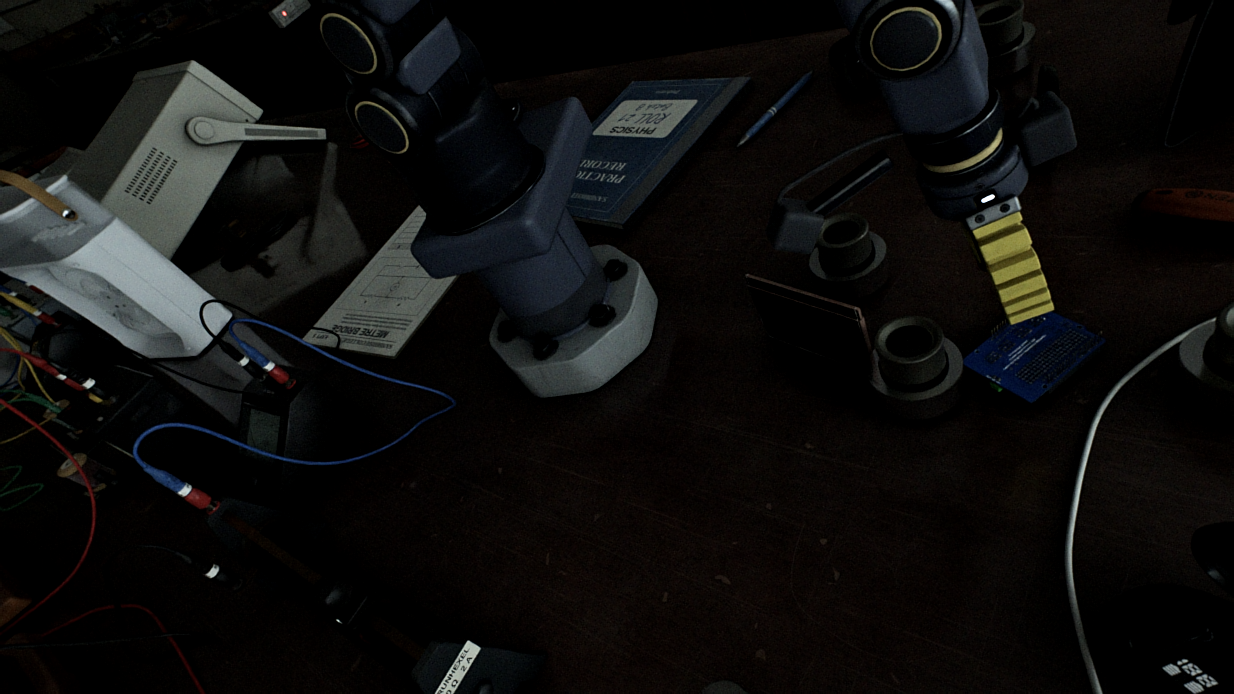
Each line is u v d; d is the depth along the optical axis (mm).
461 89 493
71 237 968
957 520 411
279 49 3828
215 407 907
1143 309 449
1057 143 339
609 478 544
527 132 593
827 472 467
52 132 7703
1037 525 390
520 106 627
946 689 358
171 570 713
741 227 682
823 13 2069
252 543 579
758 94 838
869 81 754
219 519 576
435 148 479
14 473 1023
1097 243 495
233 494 756
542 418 623
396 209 1085
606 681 438
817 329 505
